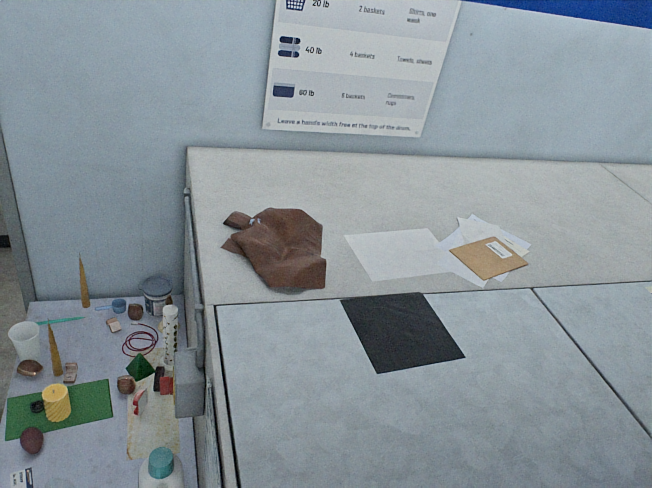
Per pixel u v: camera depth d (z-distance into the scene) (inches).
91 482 58.75
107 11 58.86
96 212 73.89
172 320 67.45
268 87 68.57
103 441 62.78
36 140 65.53
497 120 82.66
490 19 71.79
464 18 70.69
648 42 81.16
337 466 37.53
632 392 48.99
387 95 73.95
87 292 77.49
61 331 74.53
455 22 70.70
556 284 61.16
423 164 80.27
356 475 37.25
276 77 68.03
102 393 67.70
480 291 57.11
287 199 65.13
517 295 57.73
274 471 36.36
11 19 56.88
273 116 71.29
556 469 40.72
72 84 62.61
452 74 75.47
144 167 71.63
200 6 61.09
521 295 57.87
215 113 69.59
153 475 50.31
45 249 75.35
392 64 71.24
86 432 63.29
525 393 46.43
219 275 51.67
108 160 69.65
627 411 46.96
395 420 41.60
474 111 80.44
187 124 69.49
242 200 63.08
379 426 40.87
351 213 65.27
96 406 66.13
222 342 44.71
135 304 77.66
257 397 40.93
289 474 36.39
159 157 71.31
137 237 78.24
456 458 39.86
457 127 81.44
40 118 64.03
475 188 77.04
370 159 78.28
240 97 69.15
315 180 70.20
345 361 45.54
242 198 63.43
